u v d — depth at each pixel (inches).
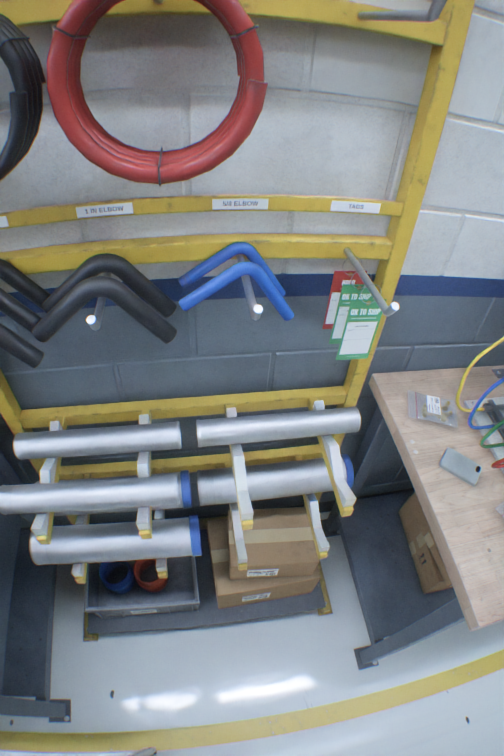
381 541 60.15
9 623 46.95
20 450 33.81
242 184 27.85
